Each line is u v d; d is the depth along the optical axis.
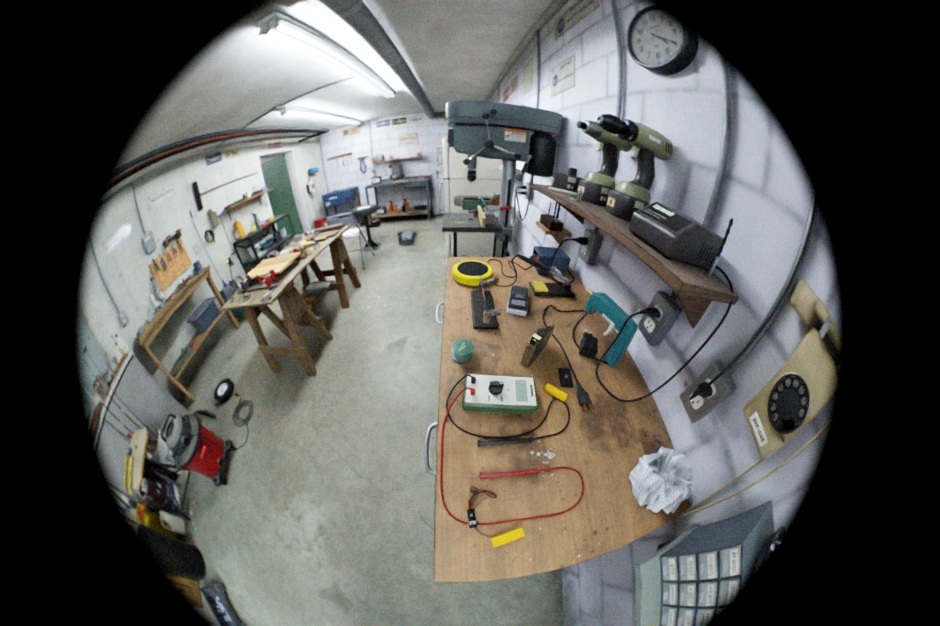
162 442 0.505
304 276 1.912
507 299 0.714
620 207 0.370
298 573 0.511
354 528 0.800
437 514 0.292
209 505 0.569
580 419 0.411
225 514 0.590
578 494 0.300
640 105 0.258
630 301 0.537
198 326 1.327
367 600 0.496
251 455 0.970
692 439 0.275
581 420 0.409
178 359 1.086
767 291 0.115
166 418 0.469
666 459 0.285
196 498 0.543
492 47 0.721
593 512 0.270
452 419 0.425
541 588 0.562
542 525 0.269
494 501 0.308
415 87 1.380
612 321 0.471
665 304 0.366
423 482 1.028
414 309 2.086
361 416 1.301
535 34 0.464
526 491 0.317
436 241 3.345
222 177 1.326
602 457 0.345
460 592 0.583
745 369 0.169
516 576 0.206
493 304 0.673
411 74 1.088
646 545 0.275
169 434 0.460
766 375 0.117
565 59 0.420
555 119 0.649
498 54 0.824
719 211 0.188
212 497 0.627
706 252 0.203
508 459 0.363
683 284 0.183
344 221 2.240
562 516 0.275
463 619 0.458
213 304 1.518
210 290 1.613
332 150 3.307
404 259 2.885
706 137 0.133
